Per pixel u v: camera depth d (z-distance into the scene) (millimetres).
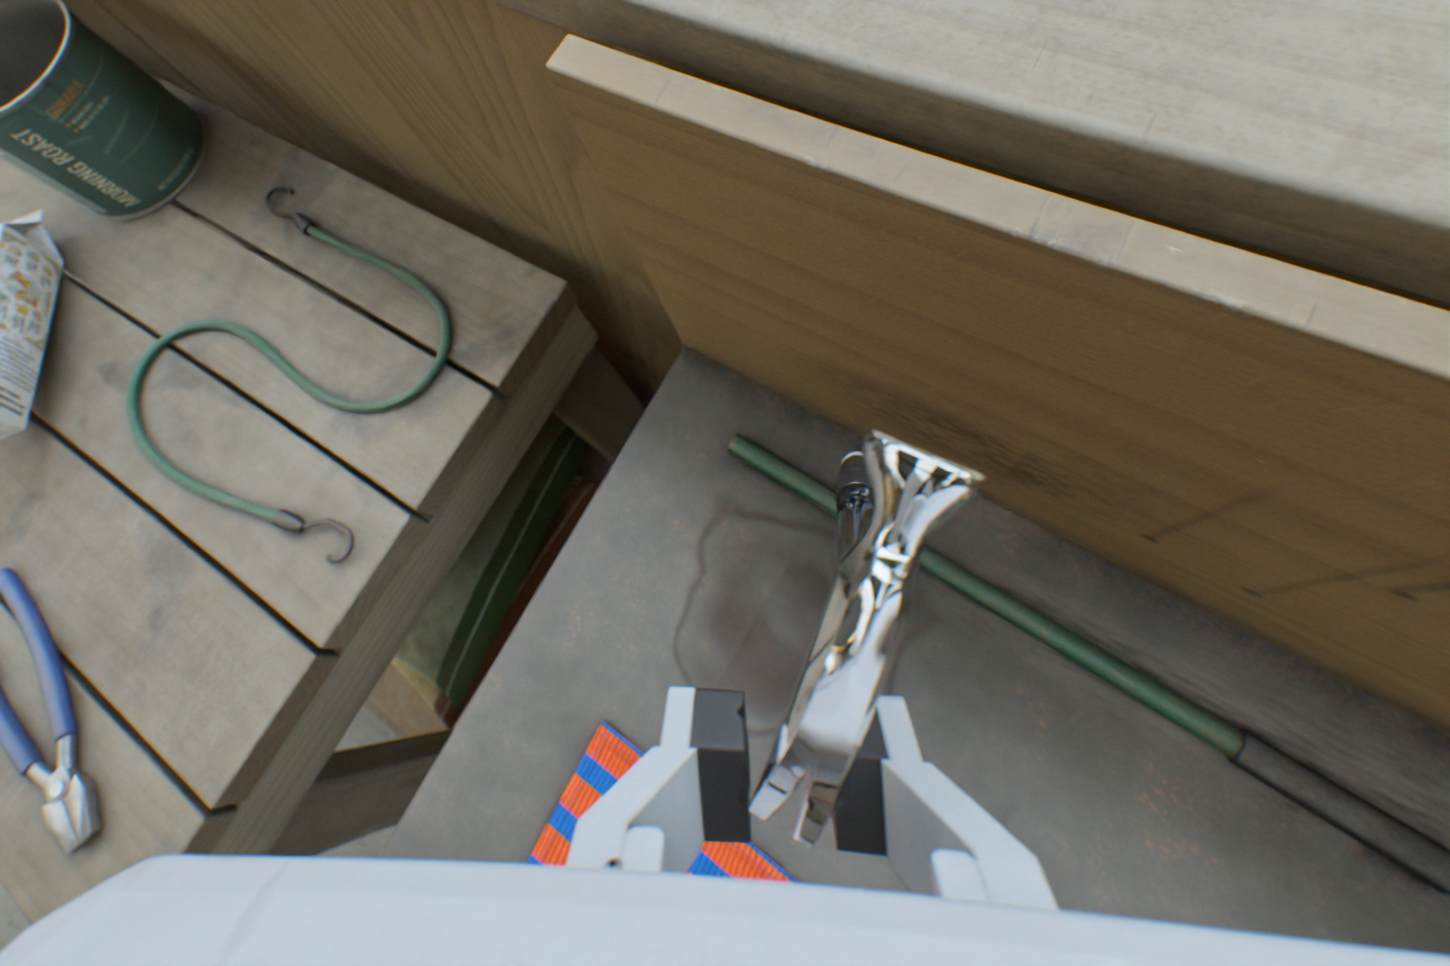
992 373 368
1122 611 515
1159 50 267
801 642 548
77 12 1082
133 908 108
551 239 759
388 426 693
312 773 707
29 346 771
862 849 136
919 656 529
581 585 598
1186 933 95
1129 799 480
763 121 306
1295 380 256
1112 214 259
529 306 709
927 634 533
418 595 730
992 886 109
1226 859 462
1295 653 485
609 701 562
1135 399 319
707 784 138
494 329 708
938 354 382
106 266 849
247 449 718
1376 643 406
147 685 651
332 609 639
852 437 594
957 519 556
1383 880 447
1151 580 512
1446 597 328
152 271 832
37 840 623
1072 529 508
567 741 559
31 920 602
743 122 308
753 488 596
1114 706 498
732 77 342
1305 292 237
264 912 105
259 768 630
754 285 436
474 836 551
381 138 783
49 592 706
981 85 278
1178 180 261
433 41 502
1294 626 446
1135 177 269
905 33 294
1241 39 262
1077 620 518
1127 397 321
